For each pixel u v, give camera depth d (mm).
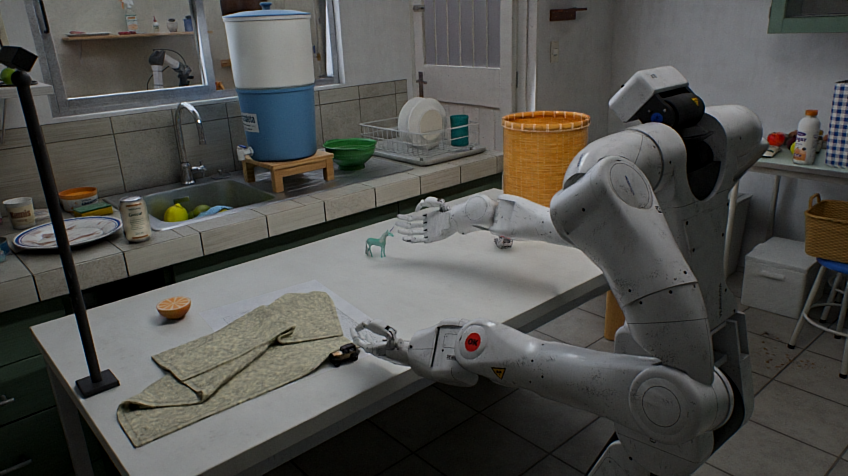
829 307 2917
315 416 1072
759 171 2864
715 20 3375
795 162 2737
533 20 3362
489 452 2184
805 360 2656
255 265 1736
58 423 1629
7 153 1911
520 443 2222
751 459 2103
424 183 2237
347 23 2592
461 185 2414
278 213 1873
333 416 1099
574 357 835
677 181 902
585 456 2146
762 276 3046
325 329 1345
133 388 1177
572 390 820
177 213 2084
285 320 1338
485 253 1748
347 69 2642
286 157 2071
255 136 2057
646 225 761
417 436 2282
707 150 996
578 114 1931
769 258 3024
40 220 1895
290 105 2018
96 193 1992
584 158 831
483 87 3702
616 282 767
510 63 3498
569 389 823
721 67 3412
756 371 2592
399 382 1190
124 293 2126
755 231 3496
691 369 715
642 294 737
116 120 2088
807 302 2659
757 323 2970
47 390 1593
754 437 2207
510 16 3418
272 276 1657
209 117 2290
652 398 729
